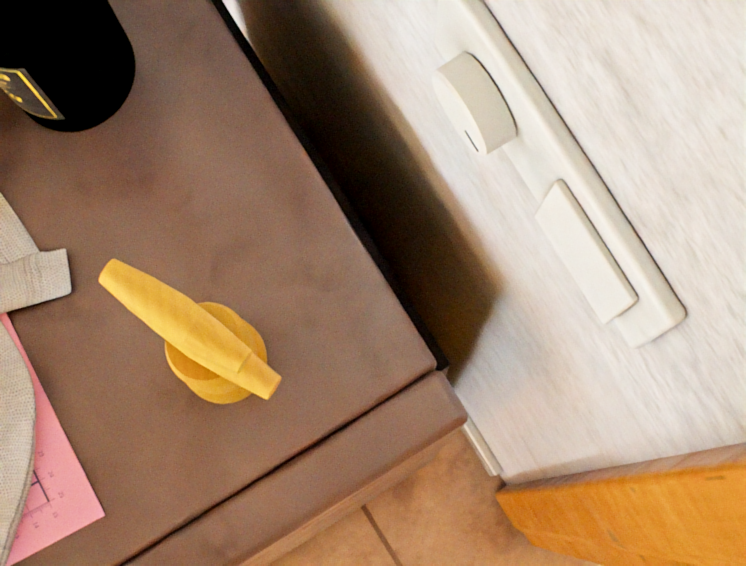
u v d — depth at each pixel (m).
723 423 0.538
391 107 0.856
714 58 0.344
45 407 0.796
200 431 0.795
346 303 0.804
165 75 0.826
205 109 0.822
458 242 0.915
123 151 0.820
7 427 0.782
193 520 0.792
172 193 0.815
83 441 0.795
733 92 0.345
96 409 0.798
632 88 0.417
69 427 0.796
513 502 1.420
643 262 0.500
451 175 0.797
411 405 0.795
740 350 0.464
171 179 0.817
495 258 0.817
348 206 0.955
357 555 1.609
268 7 1.145
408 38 0.688
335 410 0.795
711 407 0.542
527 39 0.493
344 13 0.819
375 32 0.762
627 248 0.501
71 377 0.801
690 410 0.577
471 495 1.617
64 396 0.799
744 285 0.422
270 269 0.808
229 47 0.828
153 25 0.831
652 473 0.646
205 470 0.791
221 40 0.828
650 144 0.432
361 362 0.799
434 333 1.399
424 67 0.692
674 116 0.397
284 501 0.788
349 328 0.802
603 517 0.860
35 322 0.806
